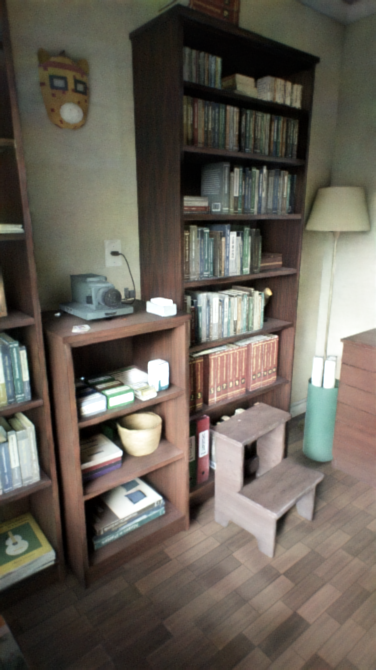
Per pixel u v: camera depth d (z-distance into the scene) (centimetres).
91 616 158.8
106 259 191.0
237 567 180.4
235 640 150.0
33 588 167.6
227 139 182.8
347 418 235.1
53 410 162.1
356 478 241.3
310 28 241.8
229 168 191.3
